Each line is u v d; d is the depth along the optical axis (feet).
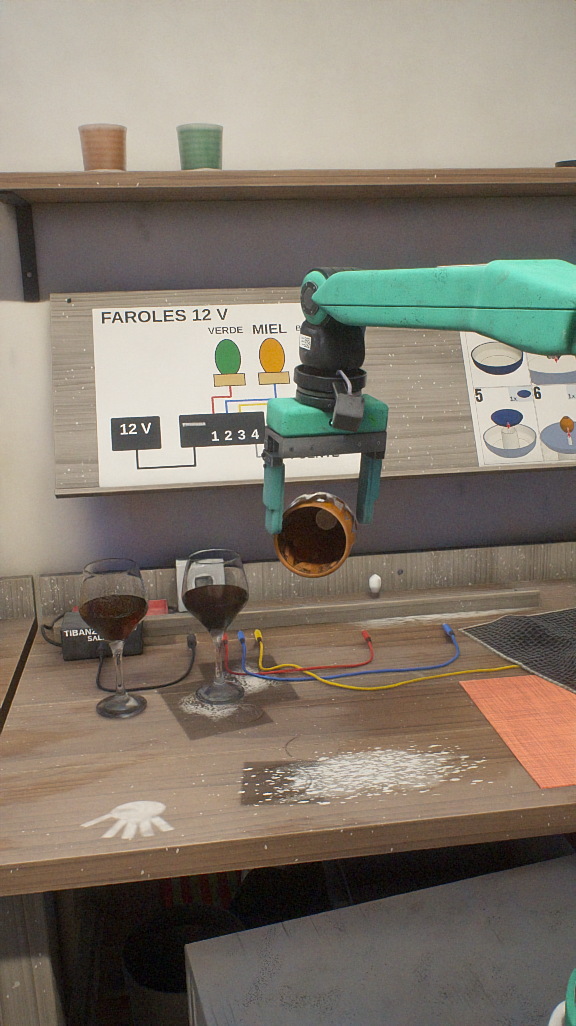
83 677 4.220
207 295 4.743
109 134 4.119
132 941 3.999
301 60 4.595
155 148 4.598
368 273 2.376
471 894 2.931
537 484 5.350
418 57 4.672
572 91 4.825
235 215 4.733
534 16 4.704
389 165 4.783
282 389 4.659
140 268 4.730
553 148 4.884
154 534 5.090
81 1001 4.495
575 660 4.099
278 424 2.726
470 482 5.286
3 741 3.637
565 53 4.772
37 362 4.771
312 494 3.015
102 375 4.565
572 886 2.957
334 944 2.725
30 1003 3.142
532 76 4.776
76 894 5.238
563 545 5.392
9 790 3.277
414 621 4.811
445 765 3.370
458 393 4.770
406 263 4.922
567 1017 2.063
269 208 4.749
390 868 5.239
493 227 4.942
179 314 4.696
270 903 4.217
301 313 4.778
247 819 3.061
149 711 3.863
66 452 4.447
